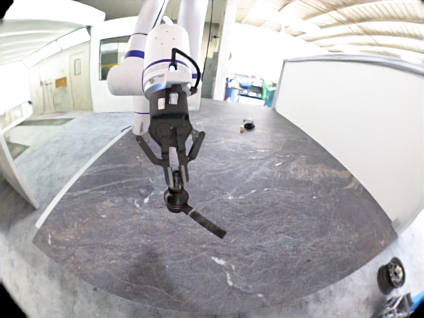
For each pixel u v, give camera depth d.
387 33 1.631
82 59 2.686
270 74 8.308
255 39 7.108
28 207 0.609
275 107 1.791
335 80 0.755
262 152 0.690
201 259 0.247
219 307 0.162
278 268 0.235
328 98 0.849
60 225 0.200
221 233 0.231
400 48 1.674
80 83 3.069
